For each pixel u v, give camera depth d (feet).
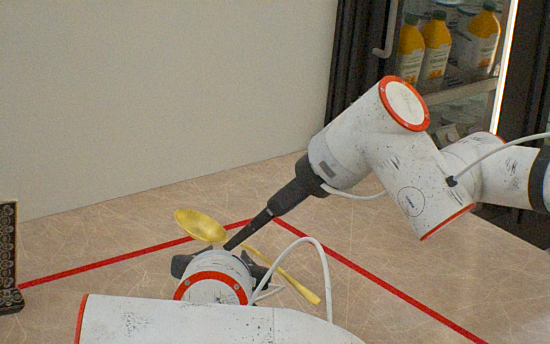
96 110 7.571
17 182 7.369
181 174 8.268
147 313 2.778
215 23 7.956
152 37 7.649
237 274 4.076
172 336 2.729
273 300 6.909
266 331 2.764
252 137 8.591
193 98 8.079
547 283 7.384
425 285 7.232
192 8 7.777
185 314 2.789
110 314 2.761
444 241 7.803
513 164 4.655
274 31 8.341
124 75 7.615
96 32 7.342
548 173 4.554
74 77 7.360
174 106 7.993
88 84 7.452
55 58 7.212
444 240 7.816
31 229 7.435
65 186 7.634
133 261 7.183
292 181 4.889
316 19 8.570
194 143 8.240
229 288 3.957
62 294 6.746
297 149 8.953
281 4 8.288
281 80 8.568
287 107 8.713
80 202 7.765
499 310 7.023
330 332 2.834
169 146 8.098
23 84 7.128
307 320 2.836
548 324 6.915
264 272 4.589
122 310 2.779
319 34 8.648
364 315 6.842
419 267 7.440
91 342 2.701
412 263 7.481
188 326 2.754
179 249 7.378
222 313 2.809
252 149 8.637
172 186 8.207
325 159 4.748
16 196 7.403
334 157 4.720
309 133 8.974
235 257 4.335
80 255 7.188
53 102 7.325
